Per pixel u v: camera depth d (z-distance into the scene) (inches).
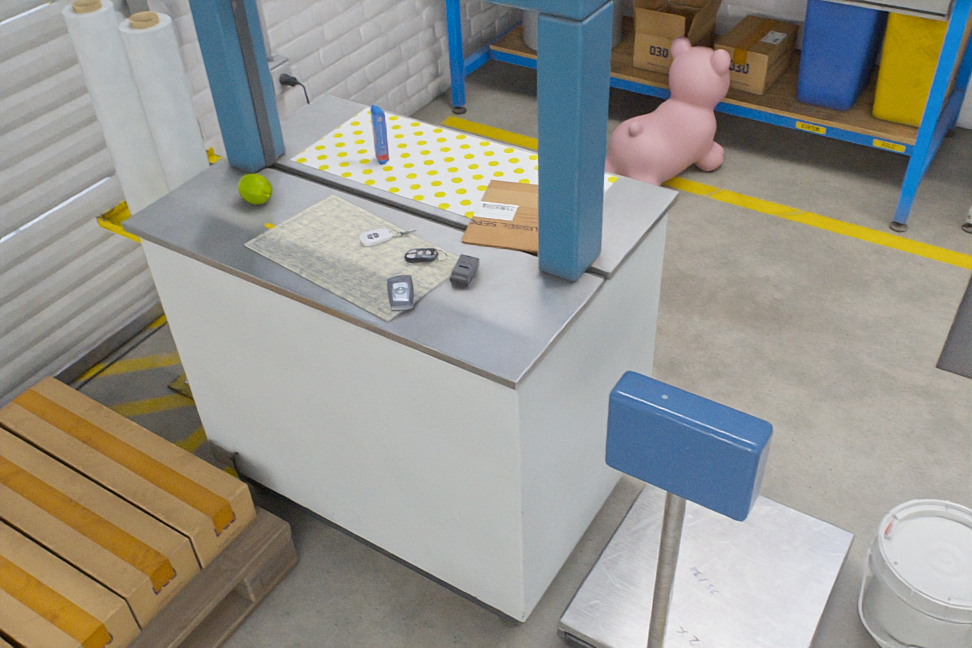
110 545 73.41
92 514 75.86
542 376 58.99
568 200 57.67
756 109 129.26
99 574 71.38
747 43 130.28
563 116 54.25
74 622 68.24
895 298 108.18
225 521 76.78
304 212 69.17
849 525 84.13
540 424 61.45
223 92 69.98
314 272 63.43
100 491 77.70
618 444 52.84
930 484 87.30
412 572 82.20
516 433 58.88
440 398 61.23
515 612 72.19
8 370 96.15
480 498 65.55
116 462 80.10
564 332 58.69
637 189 70.03
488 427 60.15
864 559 81.33
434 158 74.66
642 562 78.30
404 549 76.31
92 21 74.04
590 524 85.38
